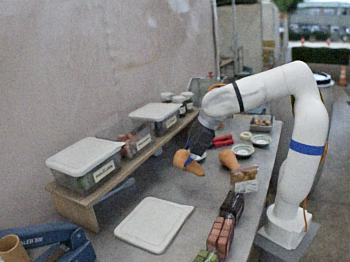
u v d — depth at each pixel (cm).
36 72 72.4
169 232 61.1
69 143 86.8
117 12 104.6
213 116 63.0
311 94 54.7
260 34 577.3
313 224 74.4
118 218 69.5
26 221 72.2
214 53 223.7
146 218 66.9
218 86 64.6
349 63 528.0
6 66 61.9
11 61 63.2
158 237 59.6
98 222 68.2
